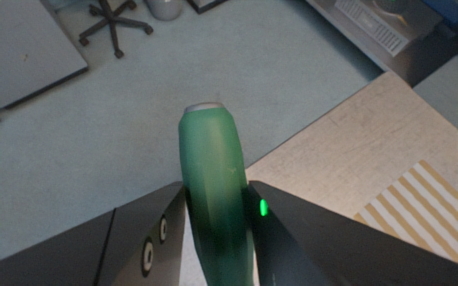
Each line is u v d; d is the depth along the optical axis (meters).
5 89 1.223
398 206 0.322
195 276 0.293
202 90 1.457
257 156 1.315
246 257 0.104
